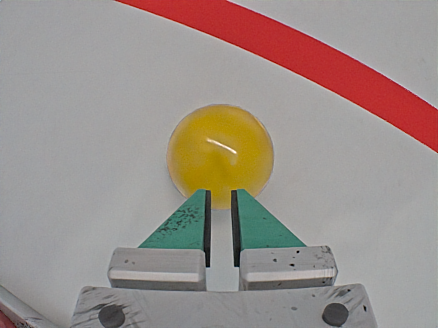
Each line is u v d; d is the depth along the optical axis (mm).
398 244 186
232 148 143
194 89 198
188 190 153
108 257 188
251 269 88
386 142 194
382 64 200
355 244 187
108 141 195
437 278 183
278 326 70
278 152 194
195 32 203
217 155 143
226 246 188
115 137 196
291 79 199
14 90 201
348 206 190
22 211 191
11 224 190
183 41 202
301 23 203
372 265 185
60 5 208
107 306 72
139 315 73
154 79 199
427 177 191
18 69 202
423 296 182
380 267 185
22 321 166
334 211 189
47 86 200
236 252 110
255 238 105
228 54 201
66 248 188
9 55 204
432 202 189
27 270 187
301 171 192
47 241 189
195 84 199
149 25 204
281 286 88
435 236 186
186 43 202
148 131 196
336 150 193
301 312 73
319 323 70
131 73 200
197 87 199
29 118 198
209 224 119
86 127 197
